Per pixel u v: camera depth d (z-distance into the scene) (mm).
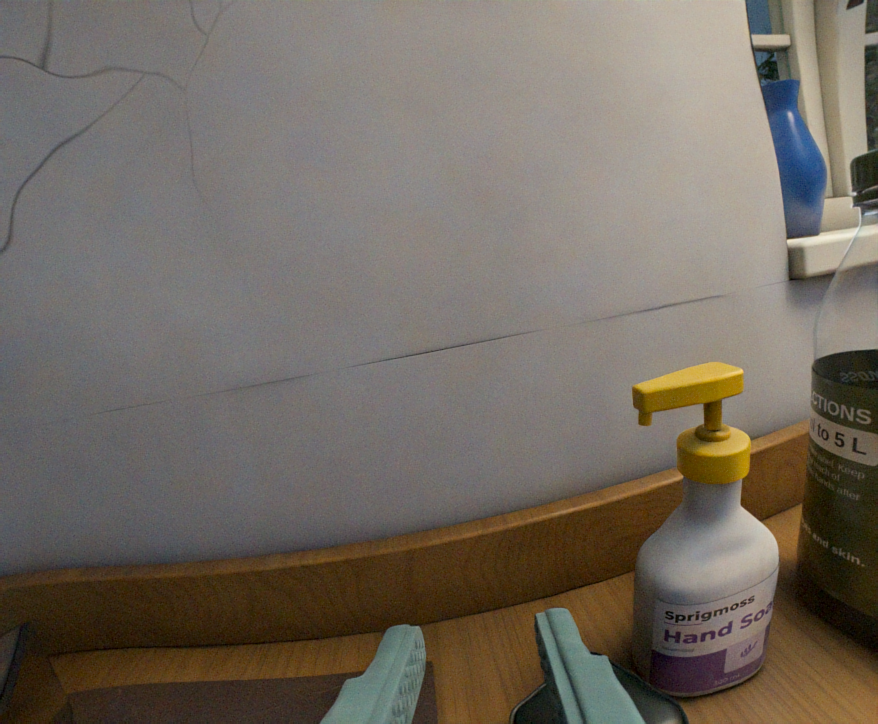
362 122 227
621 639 207
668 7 230
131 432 242
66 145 213
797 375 275
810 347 273
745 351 267
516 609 254
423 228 239
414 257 240
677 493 255
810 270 251
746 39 237
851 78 493
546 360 254
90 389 237
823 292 268
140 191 223
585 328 253
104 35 205
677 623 152
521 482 264
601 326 254
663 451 272
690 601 148
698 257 253
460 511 264
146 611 239
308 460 252
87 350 234
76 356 234
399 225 237
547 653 88
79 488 244
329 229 235
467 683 200
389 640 107
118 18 204
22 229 218
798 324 269
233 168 226
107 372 237
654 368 261
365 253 238
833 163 532
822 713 140
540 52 230
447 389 250
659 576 159
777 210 255
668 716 121
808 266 250
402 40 222
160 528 251
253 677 218
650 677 166
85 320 232
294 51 218
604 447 266
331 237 235
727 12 233
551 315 251
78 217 222
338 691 203
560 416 260
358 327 243
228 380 241
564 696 69
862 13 481
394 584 247
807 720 139
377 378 246
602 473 269
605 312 252
